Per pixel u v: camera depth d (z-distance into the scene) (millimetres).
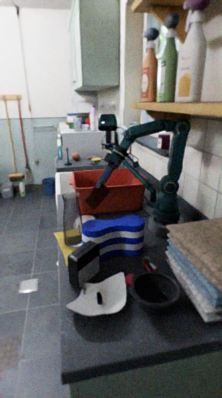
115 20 2044
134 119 2227
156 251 908
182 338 577
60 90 3756
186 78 683
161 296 696
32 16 3357
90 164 2161
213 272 568
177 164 921
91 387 542
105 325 613
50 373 1389
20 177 4048
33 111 3788
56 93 3760
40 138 3951
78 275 710
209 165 979
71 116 3193
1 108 3687
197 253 628
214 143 937
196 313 643
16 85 3617
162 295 700
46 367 1421
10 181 4104
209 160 976
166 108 752
